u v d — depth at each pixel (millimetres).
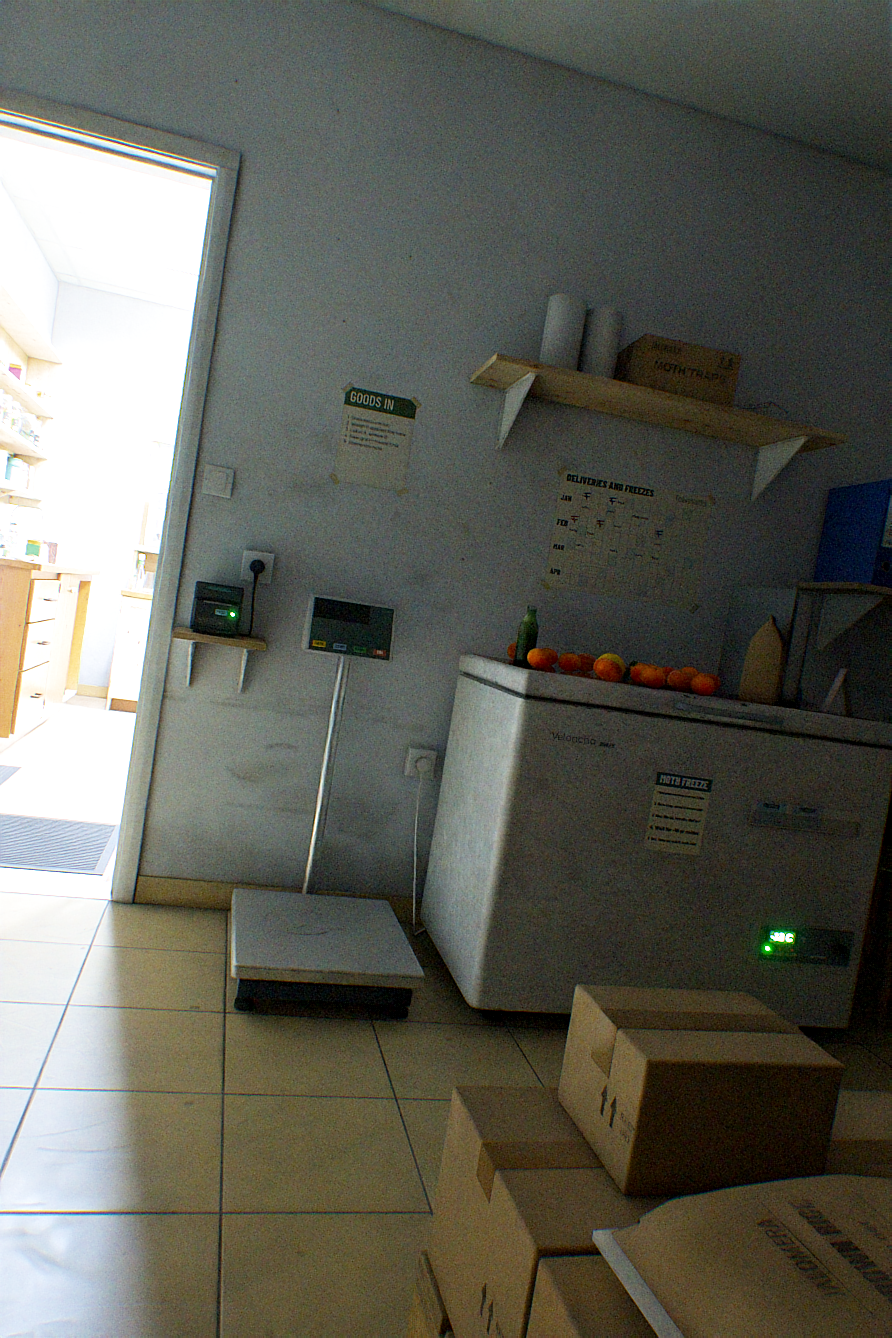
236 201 2487
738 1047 1015
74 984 2023
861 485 2816
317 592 2627
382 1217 1411
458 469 2691
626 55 2568
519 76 2634
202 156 2446
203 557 2546
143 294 6162
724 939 2253
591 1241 876
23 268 5273
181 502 2507
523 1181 954
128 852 2554
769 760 2240
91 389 6269
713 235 2812
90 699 6287
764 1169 999
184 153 2436
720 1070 972
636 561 2843
